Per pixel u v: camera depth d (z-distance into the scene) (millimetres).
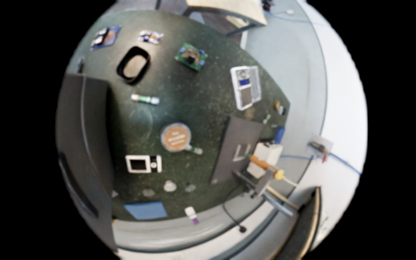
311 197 305
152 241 165
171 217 302
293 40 450
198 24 142
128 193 175
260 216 397
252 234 292
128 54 96
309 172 427
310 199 306
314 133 439
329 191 202
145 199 212
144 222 247
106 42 51
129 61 110
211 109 240
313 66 375
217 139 283
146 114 165
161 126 189
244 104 275
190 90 198
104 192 62
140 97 139
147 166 184
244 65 248
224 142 285
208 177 321
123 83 119
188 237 258
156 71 148
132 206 177
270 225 334
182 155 238
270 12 495
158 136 192
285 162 622
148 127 174
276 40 615
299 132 551
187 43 152
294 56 507
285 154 634
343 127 203
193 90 201
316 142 418
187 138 204
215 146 288
